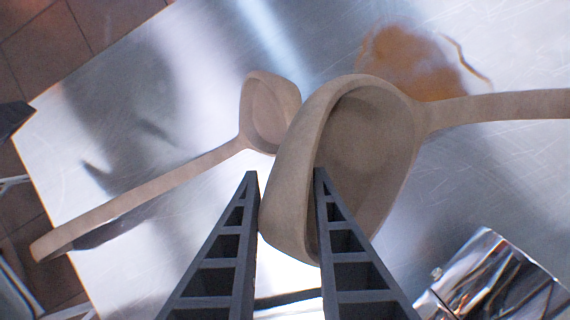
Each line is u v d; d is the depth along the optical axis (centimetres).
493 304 24.5
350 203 16.8
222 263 10.0
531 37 32.8
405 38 34.4
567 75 32.4
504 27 33.1
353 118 15.8
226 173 37.3
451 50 33.9
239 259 10.0
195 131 37.7
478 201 33.7
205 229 37.7
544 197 32.8
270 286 36.8
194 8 37.5
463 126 33.8
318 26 35.7
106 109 39.2
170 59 38.0
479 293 25.3
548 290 23.2
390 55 34.6
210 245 10.5
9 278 76.9
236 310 8.8
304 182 11.4
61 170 40.1
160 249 38.5
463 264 27.5
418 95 34.3
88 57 122.0
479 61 33.5
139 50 38.5
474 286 25.7
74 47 122.8
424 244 34.5
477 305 25.0
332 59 35.5
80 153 39.7
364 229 16.6
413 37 34.3
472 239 28.9
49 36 124.2
